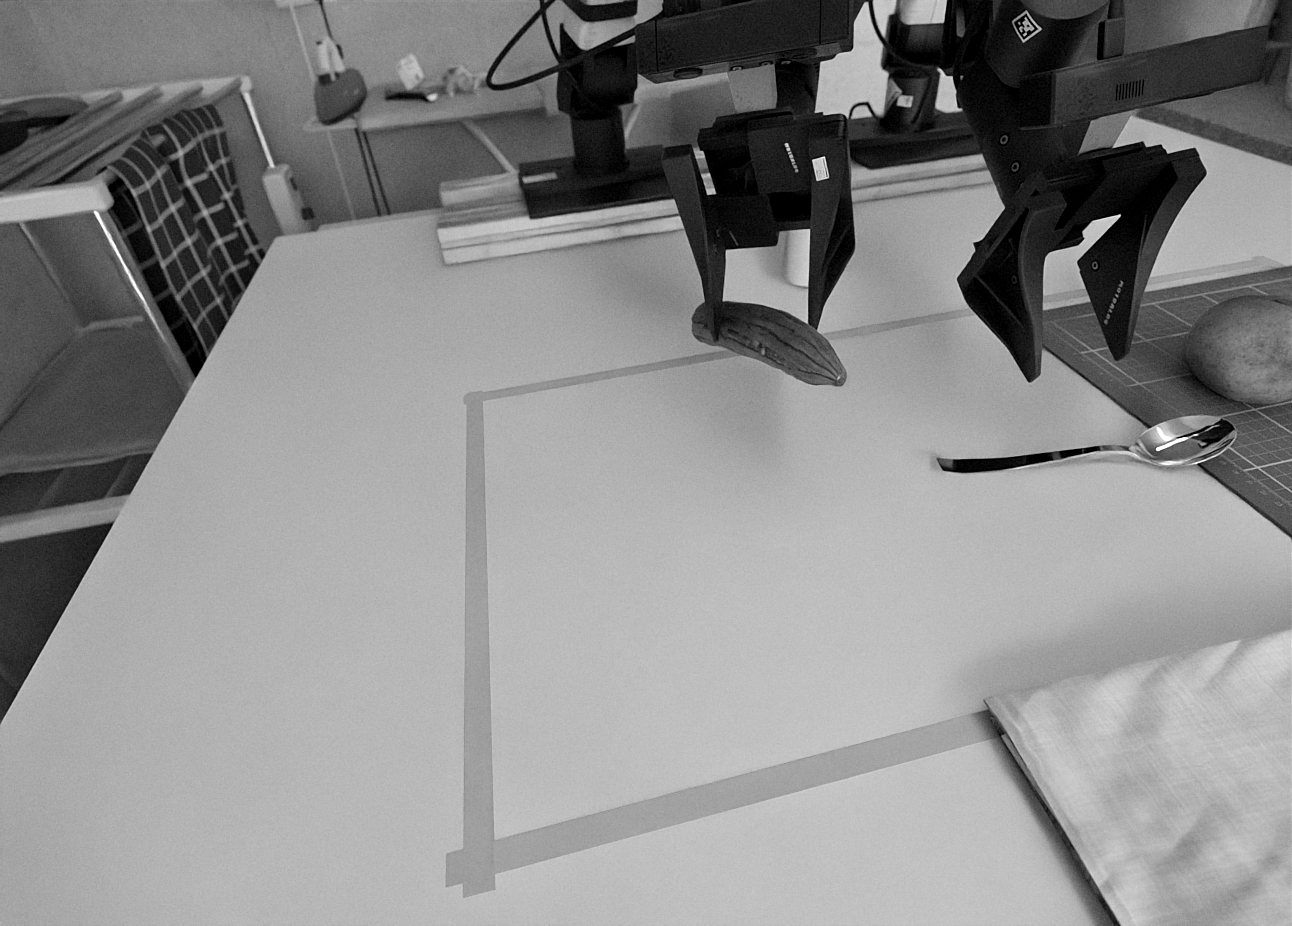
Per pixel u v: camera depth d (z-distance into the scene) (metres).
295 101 1.896
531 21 0.683
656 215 0.813
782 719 0.335
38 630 1.413
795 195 0.492
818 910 0.273
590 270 0.750
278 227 2.069
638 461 0.494
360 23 1.825
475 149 2.054
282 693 0.365
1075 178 0.418
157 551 0.455
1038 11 0.397
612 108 0.785
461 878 0.290
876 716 0.333
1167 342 0.563
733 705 0.343
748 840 0.294
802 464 0.480
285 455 0.527
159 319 0.937
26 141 1.060
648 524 0.444
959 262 0.707
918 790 0.306
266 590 0.422
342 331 0.678
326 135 1.957
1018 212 0.418
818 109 2.062
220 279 1.124
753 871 0.285
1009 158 0.462
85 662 0.389
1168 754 0.299
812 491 0.458
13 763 0.344
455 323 0.675
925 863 0.283
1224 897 0.257
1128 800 0.285
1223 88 0.375
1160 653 0.350
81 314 1.562
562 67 0.569
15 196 0.817
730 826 0.299
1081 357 0.554
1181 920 0.252
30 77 1.652
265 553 0.447
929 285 0.672
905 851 0.287
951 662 0.353
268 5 1.765
